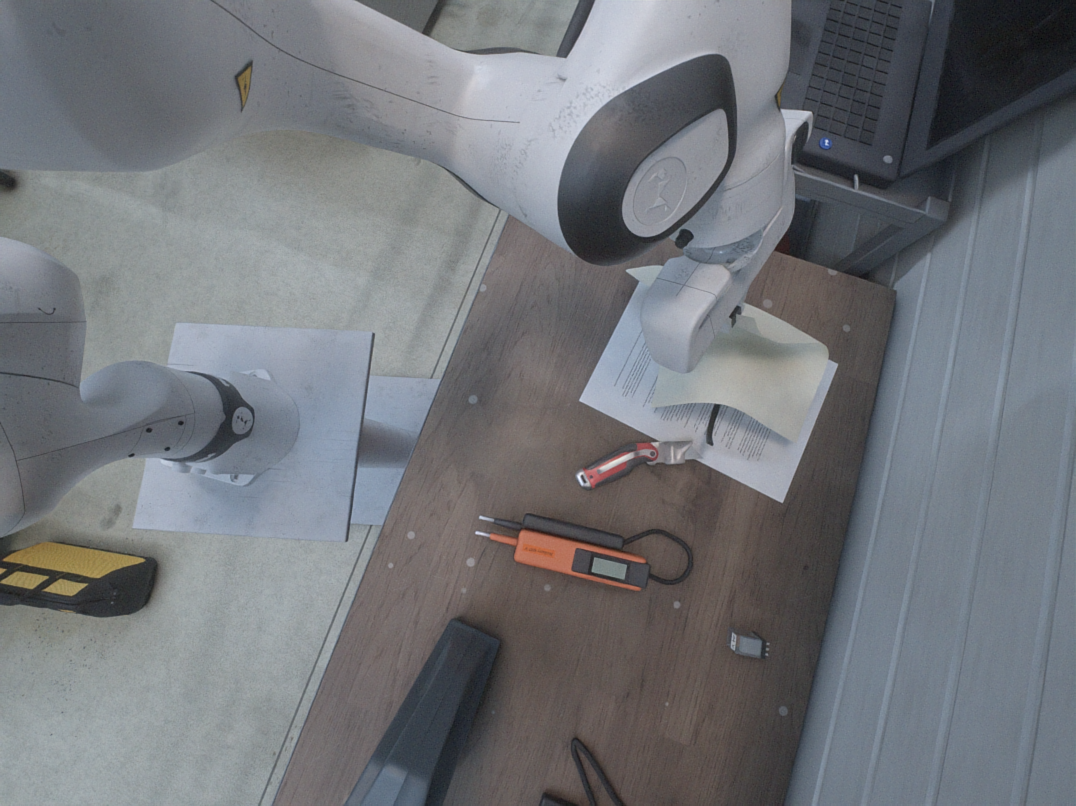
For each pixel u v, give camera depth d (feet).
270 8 0.522
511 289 1.952
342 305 4.986
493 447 1.824
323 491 2.137
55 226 5.172
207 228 5.164
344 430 2.192
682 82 0.618
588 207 0.667
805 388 1.705
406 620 1.700
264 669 4.287
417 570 1.734
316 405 2.215
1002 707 1.056
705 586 1.724
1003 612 1.129
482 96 0.807
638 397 1.860
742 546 1.752
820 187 1.821
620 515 1.774
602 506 1.780
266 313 4.968
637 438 1.831
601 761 1.611
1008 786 0.988
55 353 1.142
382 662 1.672
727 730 1.630
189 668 4.286
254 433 1.935
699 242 0.998
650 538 1.758
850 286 1.957
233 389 1.844
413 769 0.871
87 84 0.325
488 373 1.881
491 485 1.795
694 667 1.670
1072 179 1.333
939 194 1.845
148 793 4.081
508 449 1.822
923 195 1.859
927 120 1.738
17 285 1.067
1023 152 1.552
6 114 0.311
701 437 1.829
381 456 3.434
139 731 4.179
